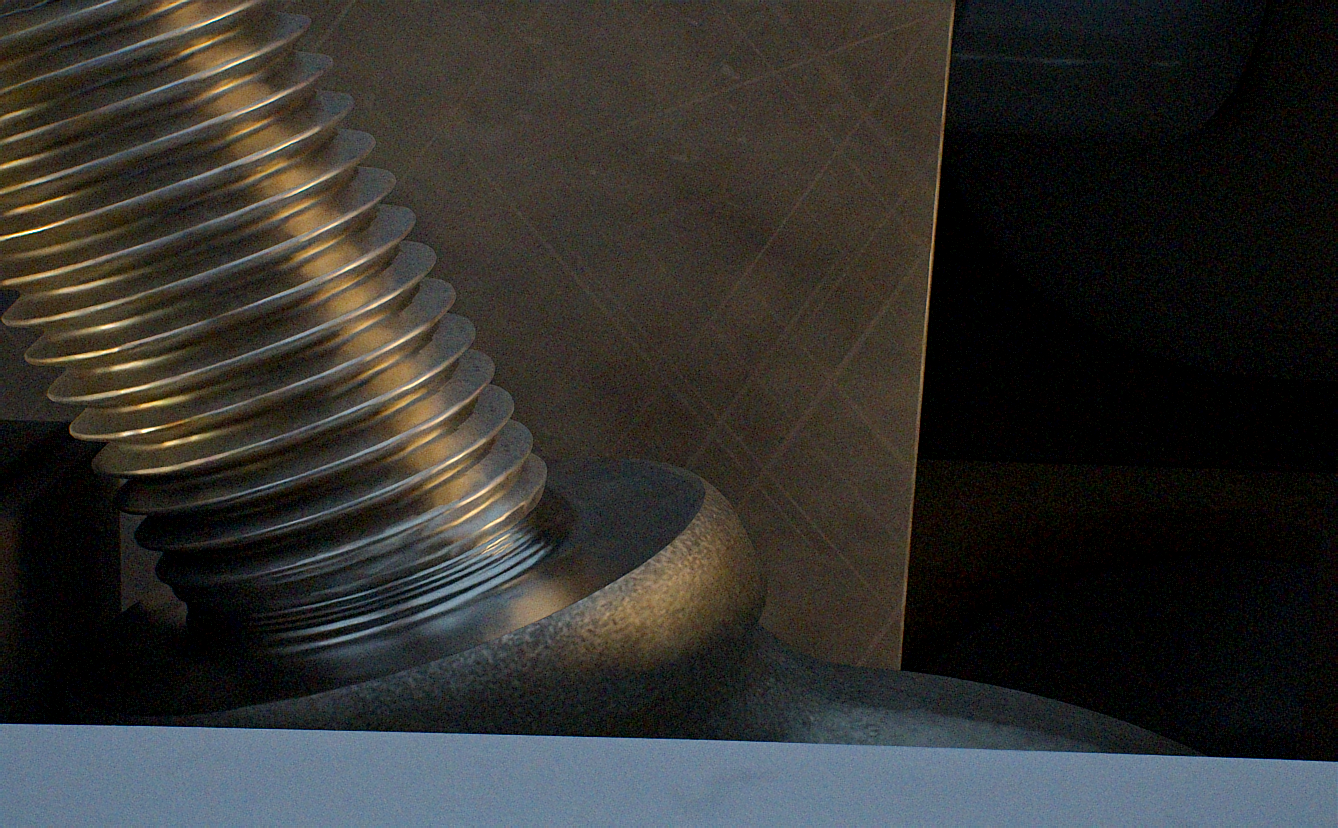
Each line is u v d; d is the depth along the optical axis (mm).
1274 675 725
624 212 338
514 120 333
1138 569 727
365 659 124
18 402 320
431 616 127
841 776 72
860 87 345
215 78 120
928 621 740
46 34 117
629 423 340
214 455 124
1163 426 726
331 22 327
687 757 75
